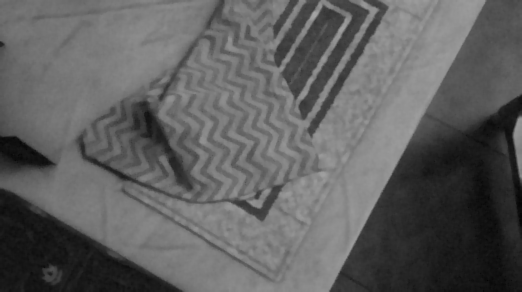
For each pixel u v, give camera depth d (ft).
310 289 1.843
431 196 4.614
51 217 1.890
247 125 1.903
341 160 1.943
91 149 1.935
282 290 1.843
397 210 4.585
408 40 2.061
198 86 1.918
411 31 2.070
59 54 2.065
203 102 1.853
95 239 1.888
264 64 2.017
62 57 2.062
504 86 4.864
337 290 4.420
